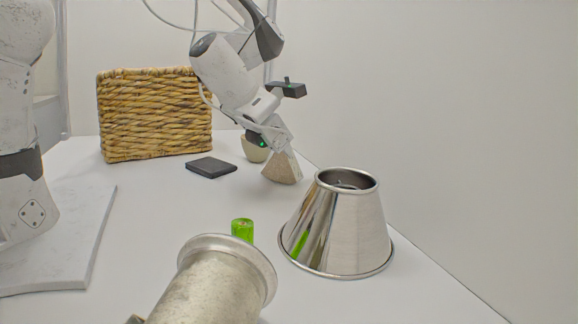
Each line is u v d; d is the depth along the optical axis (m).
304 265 0.417
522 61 0.272
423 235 0.459
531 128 0.270
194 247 0.288
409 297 0.353
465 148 0.374
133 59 1.011
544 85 0.252
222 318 0.209
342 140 0.708
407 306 0.337
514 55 0.280
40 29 0.296
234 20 0.551
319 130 0.821
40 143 1.194
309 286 0.381
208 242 0.285
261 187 0.690
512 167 0.297
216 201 0.607
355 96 0.644
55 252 0.348
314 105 0.841
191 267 0.256
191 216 0.540
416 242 0.475
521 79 0.276
